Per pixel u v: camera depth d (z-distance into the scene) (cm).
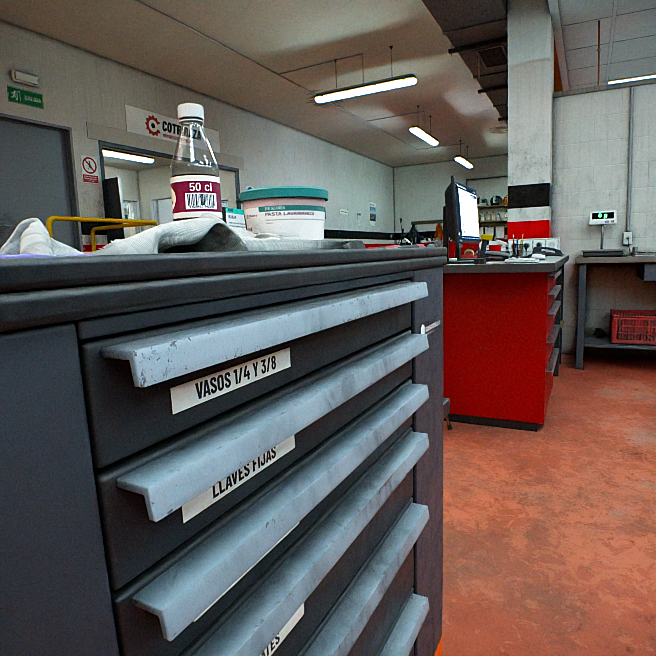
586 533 160.4
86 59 524.3
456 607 129.7
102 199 551.5
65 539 22.4
